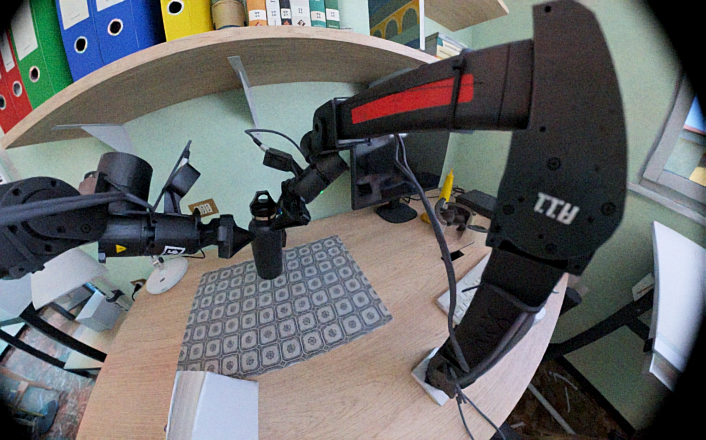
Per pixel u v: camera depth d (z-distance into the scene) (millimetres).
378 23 302
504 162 664
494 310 87
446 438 116
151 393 148
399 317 328
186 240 155
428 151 580
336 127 176
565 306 282
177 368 211
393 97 105
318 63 315
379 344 282
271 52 228
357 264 488
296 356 270
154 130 329
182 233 150
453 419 138
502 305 81
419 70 79
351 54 276
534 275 60
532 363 158
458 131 87
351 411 181
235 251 192
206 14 162
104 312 520
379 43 238
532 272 61
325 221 724
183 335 282
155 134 336
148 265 517
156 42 130
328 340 299
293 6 169
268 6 157
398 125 113
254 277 462
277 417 170
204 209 531
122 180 91
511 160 51
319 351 279
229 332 307
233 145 473
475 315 103
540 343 180
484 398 148
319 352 277
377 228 645
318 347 286
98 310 481
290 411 181
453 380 88
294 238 629
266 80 376
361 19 372
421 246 527
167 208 149
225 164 493
